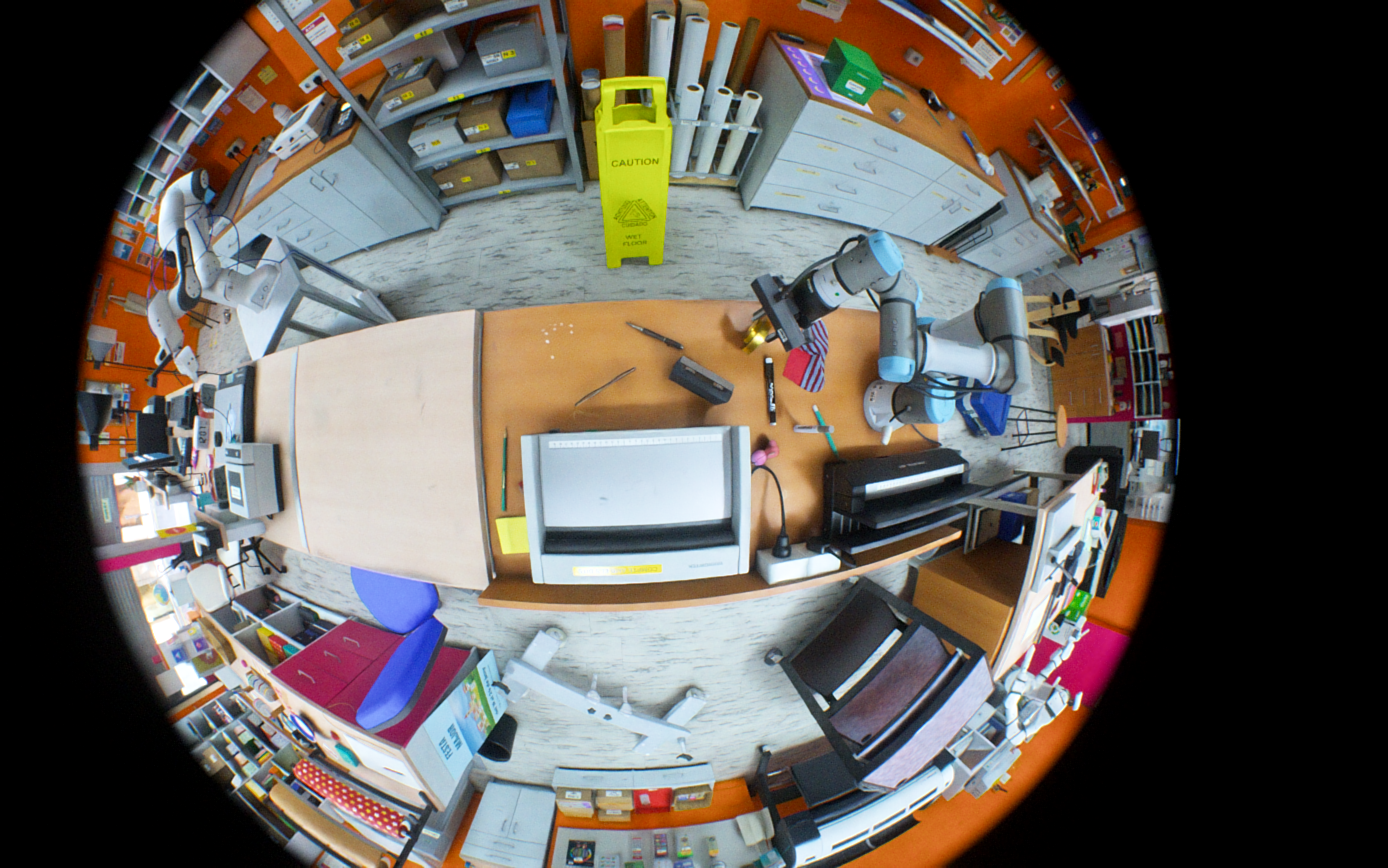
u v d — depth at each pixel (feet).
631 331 2.206
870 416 2.123
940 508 1.509
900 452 2.176
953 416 5.205
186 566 3.464
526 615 5.084
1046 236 2.583
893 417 1.901
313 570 5.077
